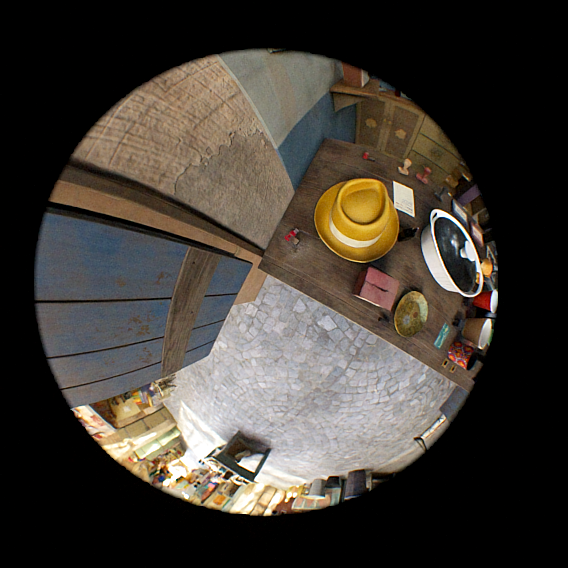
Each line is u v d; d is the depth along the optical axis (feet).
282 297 4.259
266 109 0.427
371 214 0.753
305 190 1.277
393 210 0.856
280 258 1.376
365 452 1.972
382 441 1.822
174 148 0.316
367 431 2.397
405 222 0.836
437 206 0.580
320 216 1.200
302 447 3.409
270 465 3.894
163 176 0.370
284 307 4.220
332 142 1.101
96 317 0.316
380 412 2.418
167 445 7.415
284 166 0.962
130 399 6.876
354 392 3.065
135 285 0.499
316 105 0.611
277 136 0.665
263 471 4.032
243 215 0.952
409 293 0.810
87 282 0.248
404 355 2.497
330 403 3.345
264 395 4.370
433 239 0.531
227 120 0.375
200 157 0.444
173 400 7.937
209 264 0.911
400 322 0.856
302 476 2.821
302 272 1.285
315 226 1.239
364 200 0.743
